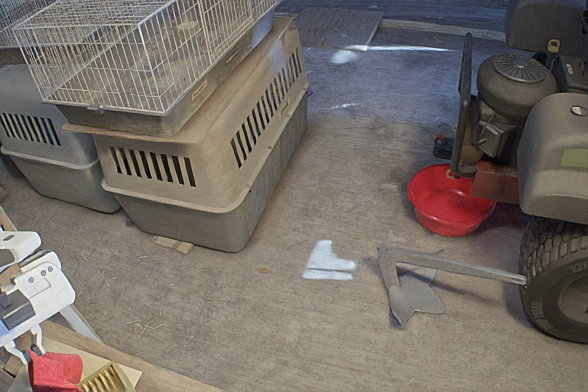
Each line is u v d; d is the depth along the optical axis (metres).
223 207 1.669
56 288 0.587
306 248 1.933
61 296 0.592
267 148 1.907
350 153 2.369
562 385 1.363
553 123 1.064
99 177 1.981
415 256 1.532
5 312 0.472
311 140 2.478
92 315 1.755
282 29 1.934
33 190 2.392
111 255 1.989
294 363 1.553
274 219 2.072
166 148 1.564
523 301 1.407
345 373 1.508
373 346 1.574
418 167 2.246
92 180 1.973
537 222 1.405
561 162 1.030
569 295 1.405
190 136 1.393
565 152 1.013
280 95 1.987
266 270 1.864
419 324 1.618
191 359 1.590
